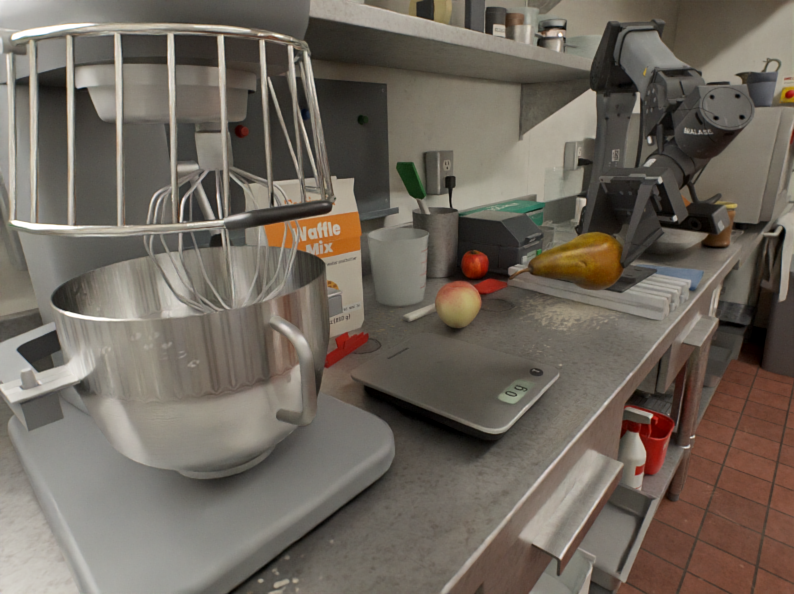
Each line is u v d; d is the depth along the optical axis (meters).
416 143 1.274
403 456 0.527
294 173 1.000
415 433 0.567
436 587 0.375
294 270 0.511
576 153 1.941
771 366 2.548
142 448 0.364
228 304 0.540
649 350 0.763
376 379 0.630
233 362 0.345
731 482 1.781
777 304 2.455
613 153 0.911
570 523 0.558
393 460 0.521
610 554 1.220
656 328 0.845
